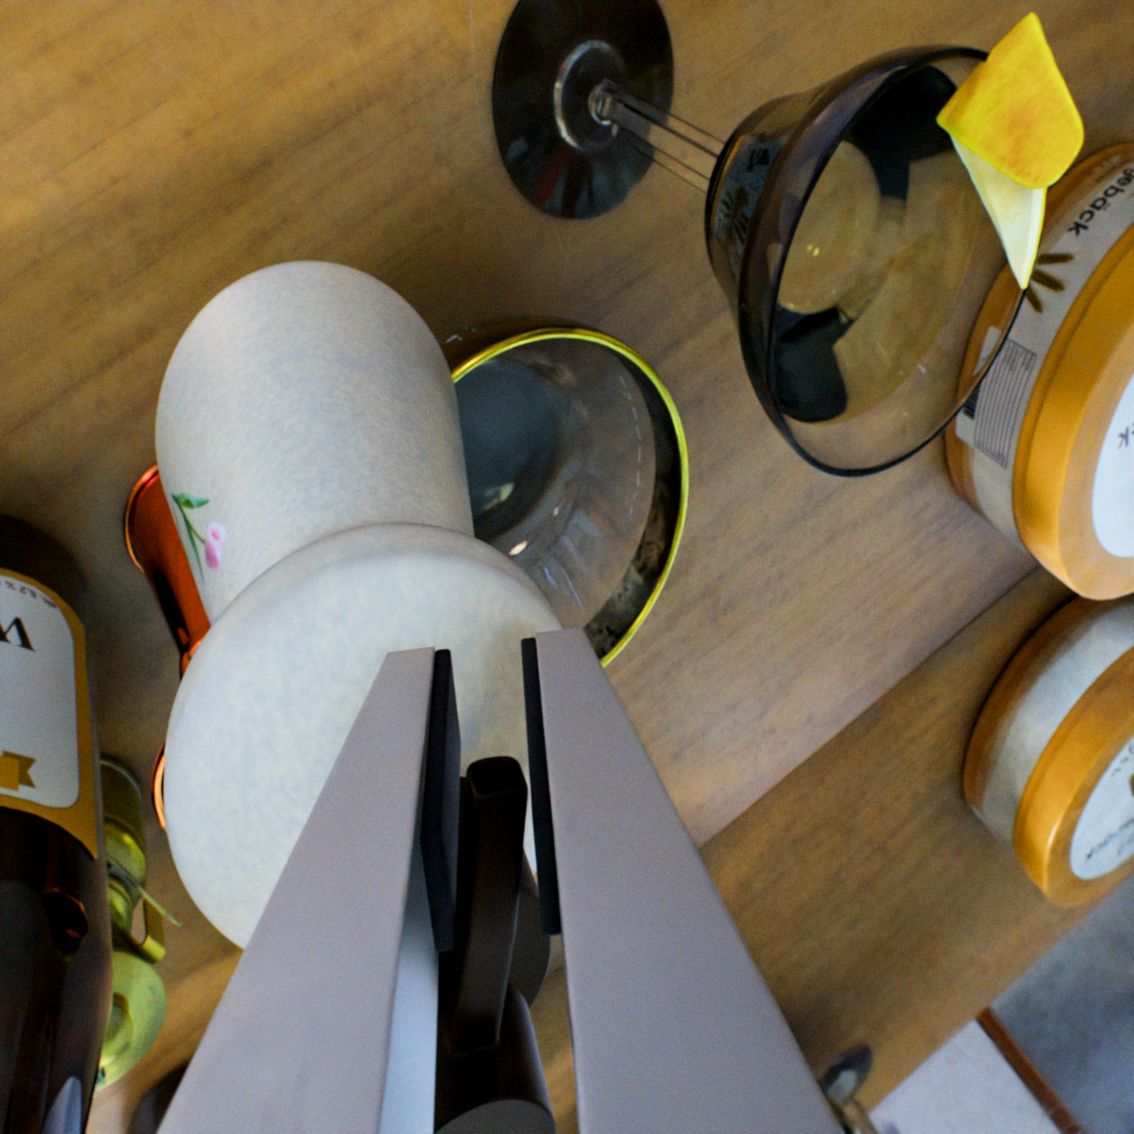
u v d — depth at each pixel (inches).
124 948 11.58
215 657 5.06
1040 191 7.28
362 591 5.08
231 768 5.07
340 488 6.46
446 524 6.79
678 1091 2.38
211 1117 2.43
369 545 5.22
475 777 3.65
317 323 7.80
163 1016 12.14
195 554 7.26
